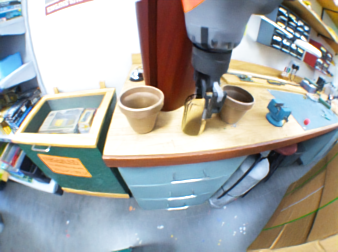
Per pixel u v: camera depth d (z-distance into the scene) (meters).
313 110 0.575
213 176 0.505
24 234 0.374
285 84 0.744
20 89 0.646
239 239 0.693
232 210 0.900
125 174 0.407
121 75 0.836
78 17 0.520
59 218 0.667
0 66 0.314
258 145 0.355
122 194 0.879
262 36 0.668
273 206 0.869
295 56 0.670
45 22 0.454
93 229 0.695
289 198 0.784
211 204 0.926
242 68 0.874
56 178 0.688
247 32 0.705
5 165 0.529
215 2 0.121
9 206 0.475
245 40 0.745
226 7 0.123
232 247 0.649
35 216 0.574
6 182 0.641
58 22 0.493
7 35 0.335
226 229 0.776
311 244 0.179
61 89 0.805
